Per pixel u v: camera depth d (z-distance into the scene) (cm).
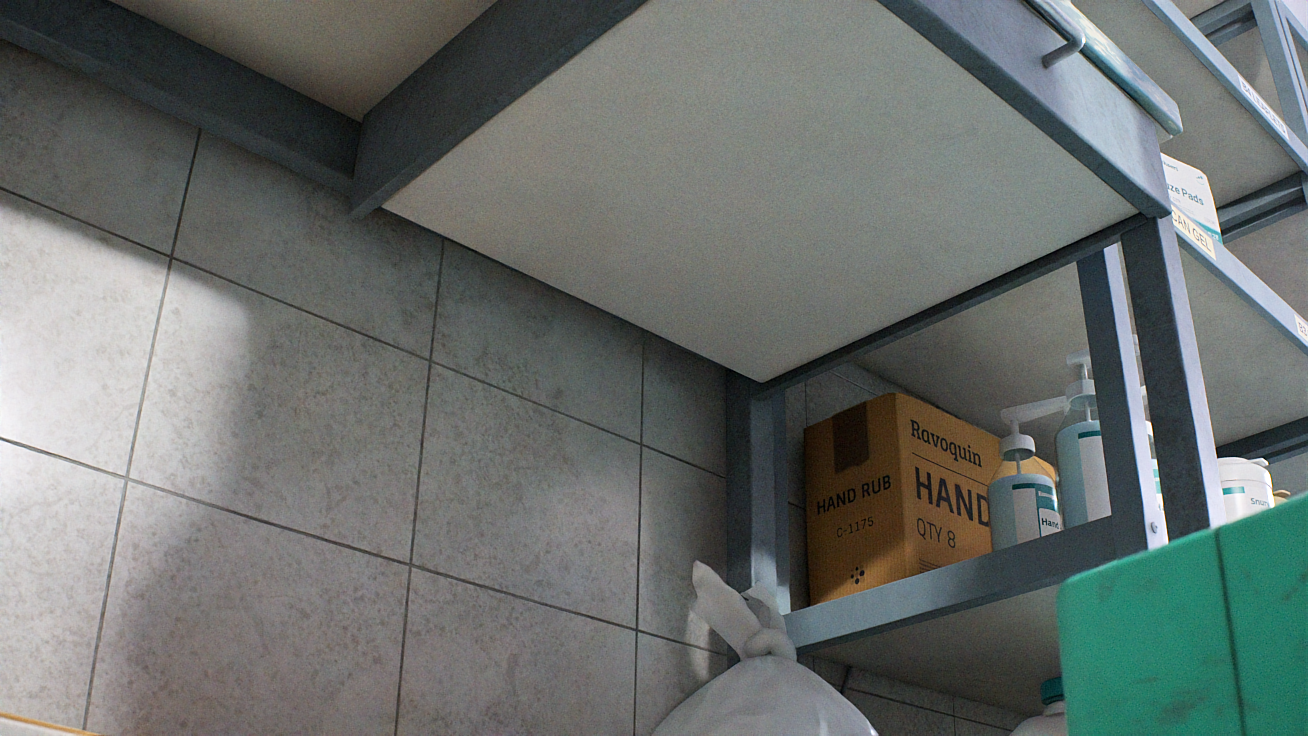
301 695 99.3
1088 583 37.8
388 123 107.5
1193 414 98.4
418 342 118.3
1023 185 103.8
